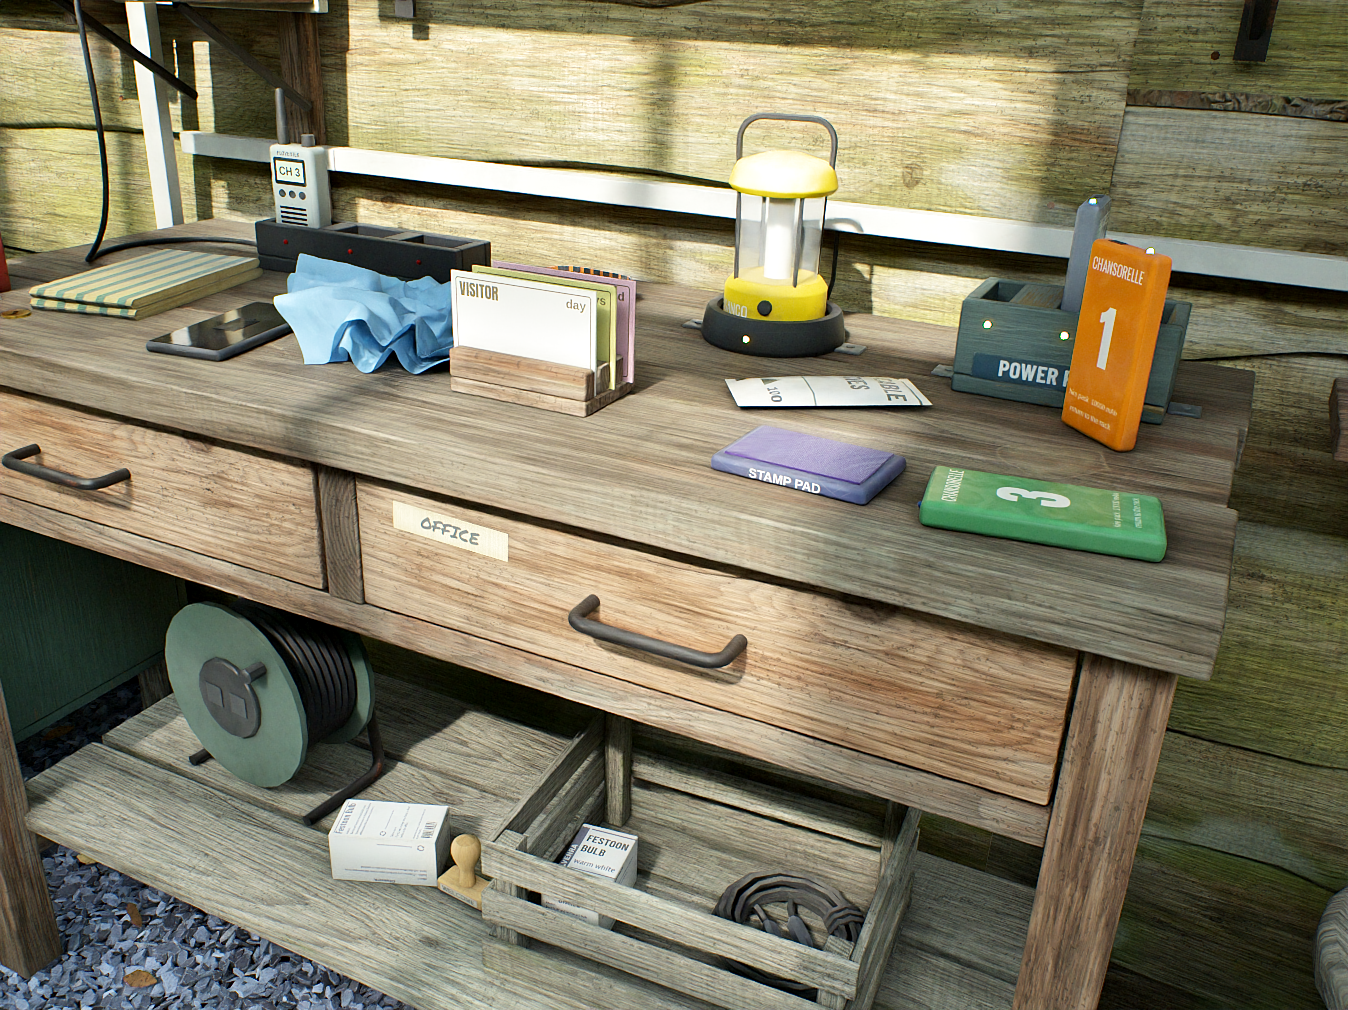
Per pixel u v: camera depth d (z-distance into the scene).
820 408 0.901
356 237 1.188
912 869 1.321
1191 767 1.212
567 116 1.263
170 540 0.998
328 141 1.411
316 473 0.900
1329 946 0.902
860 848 1.351
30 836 1.371
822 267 1.200
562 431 0.837
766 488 0.753
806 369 0.992
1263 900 1.230
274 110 1.433
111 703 1.953
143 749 1.478
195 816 1.364
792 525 0.703
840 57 1.119
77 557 1.530
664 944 1.194
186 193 1.552
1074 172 1.058
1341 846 1.168
